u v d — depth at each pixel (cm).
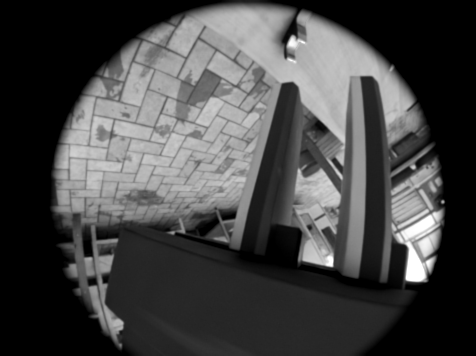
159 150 115.7
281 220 5.3
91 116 75.0
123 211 156.6
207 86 91.3
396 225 373.6
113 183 121.4
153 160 120.9
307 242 386.0
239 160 166.8
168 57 70.0
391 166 108.5
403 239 362.2
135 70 68.3
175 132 108.9
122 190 132.5
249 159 172.1
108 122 82.7
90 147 88.8
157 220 201.9
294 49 12.7
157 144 110.7
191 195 185.4
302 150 201.4
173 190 163.4
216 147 137.6
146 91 79.4
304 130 153.5
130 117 86.7
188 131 112.7
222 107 107.7
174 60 72.4
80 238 120.5
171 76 78.6
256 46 12.2
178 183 157.6
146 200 158.1
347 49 15.0
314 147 145.0
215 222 295.2
